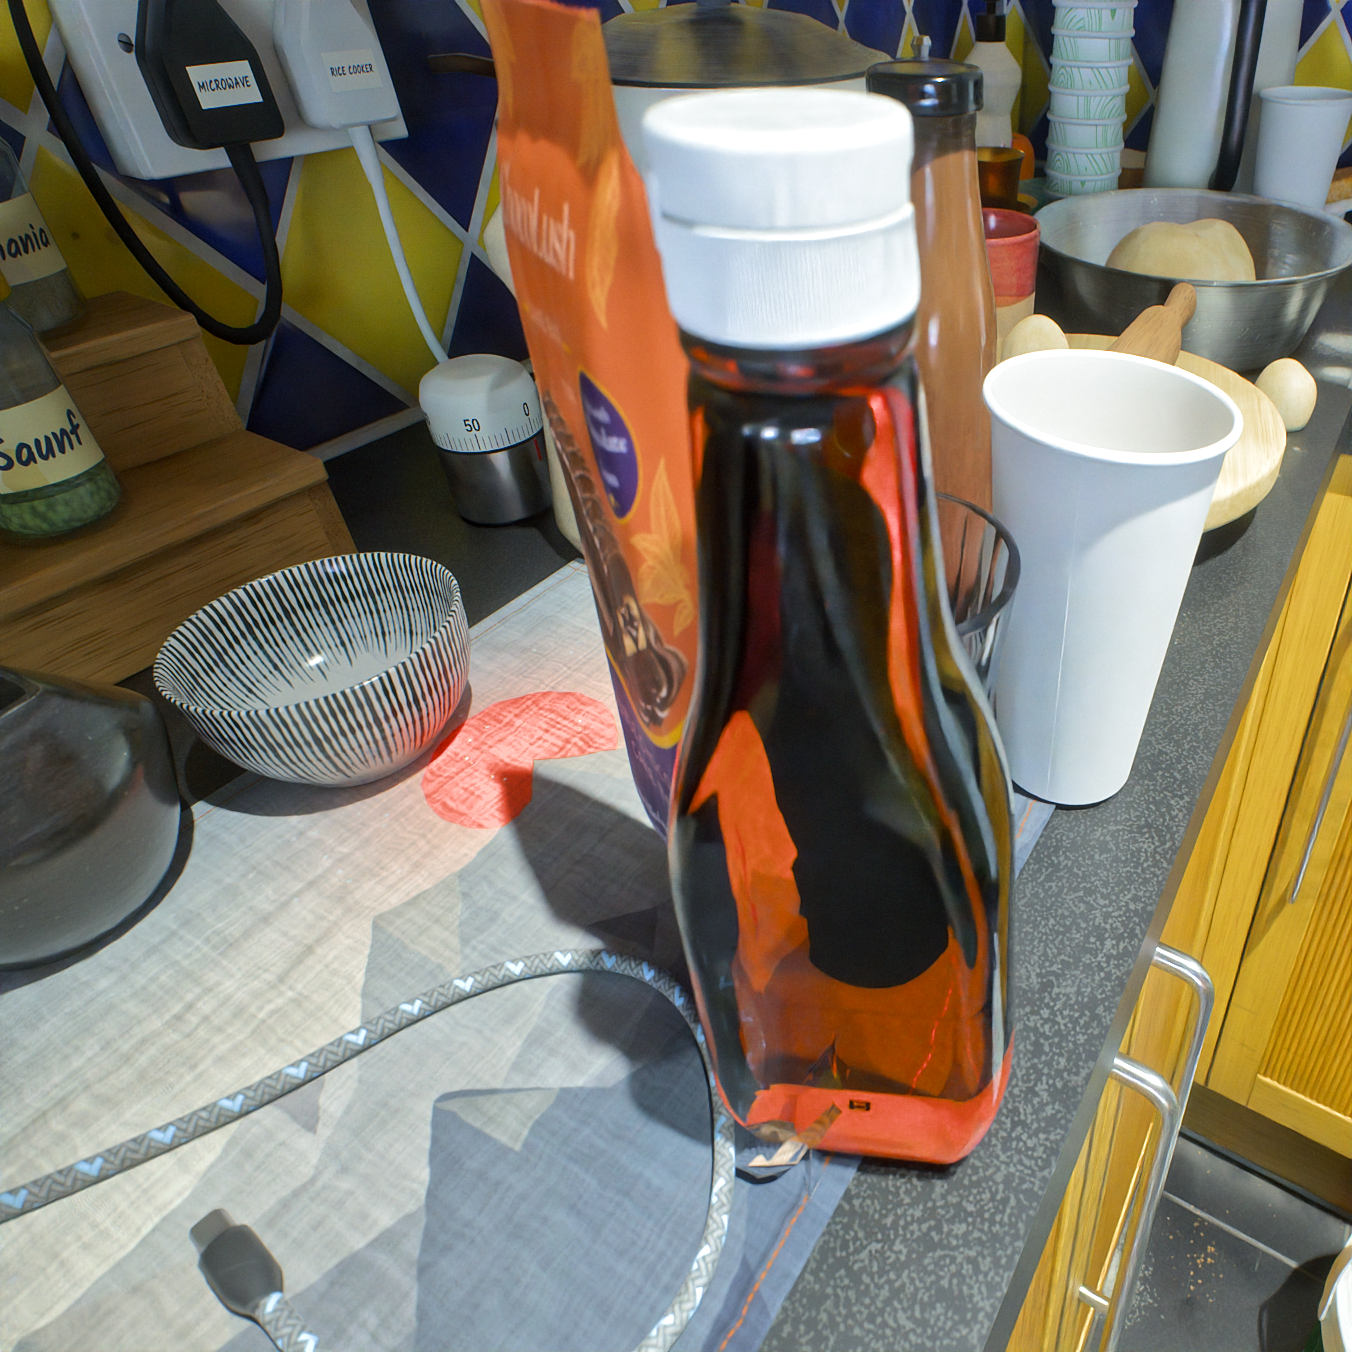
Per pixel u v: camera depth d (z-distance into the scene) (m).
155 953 0.284
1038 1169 0.239
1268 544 0.480
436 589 0.364
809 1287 0.218
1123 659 0.291
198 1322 0.210
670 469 0.176
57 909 0.263
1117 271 0.603
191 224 0.463
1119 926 0.297
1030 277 0.595
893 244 0.118
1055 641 0.288
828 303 0.116
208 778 0.344
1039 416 0.310
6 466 0.343
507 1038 0.263
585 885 0.305
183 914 0.295
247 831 0.322
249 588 0.347
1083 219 0.763
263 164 0.484
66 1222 0.226
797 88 0.469
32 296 0.377
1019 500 0.269
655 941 0.288
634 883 0.305
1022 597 0.287
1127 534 0.260
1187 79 0.829
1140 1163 1.013
